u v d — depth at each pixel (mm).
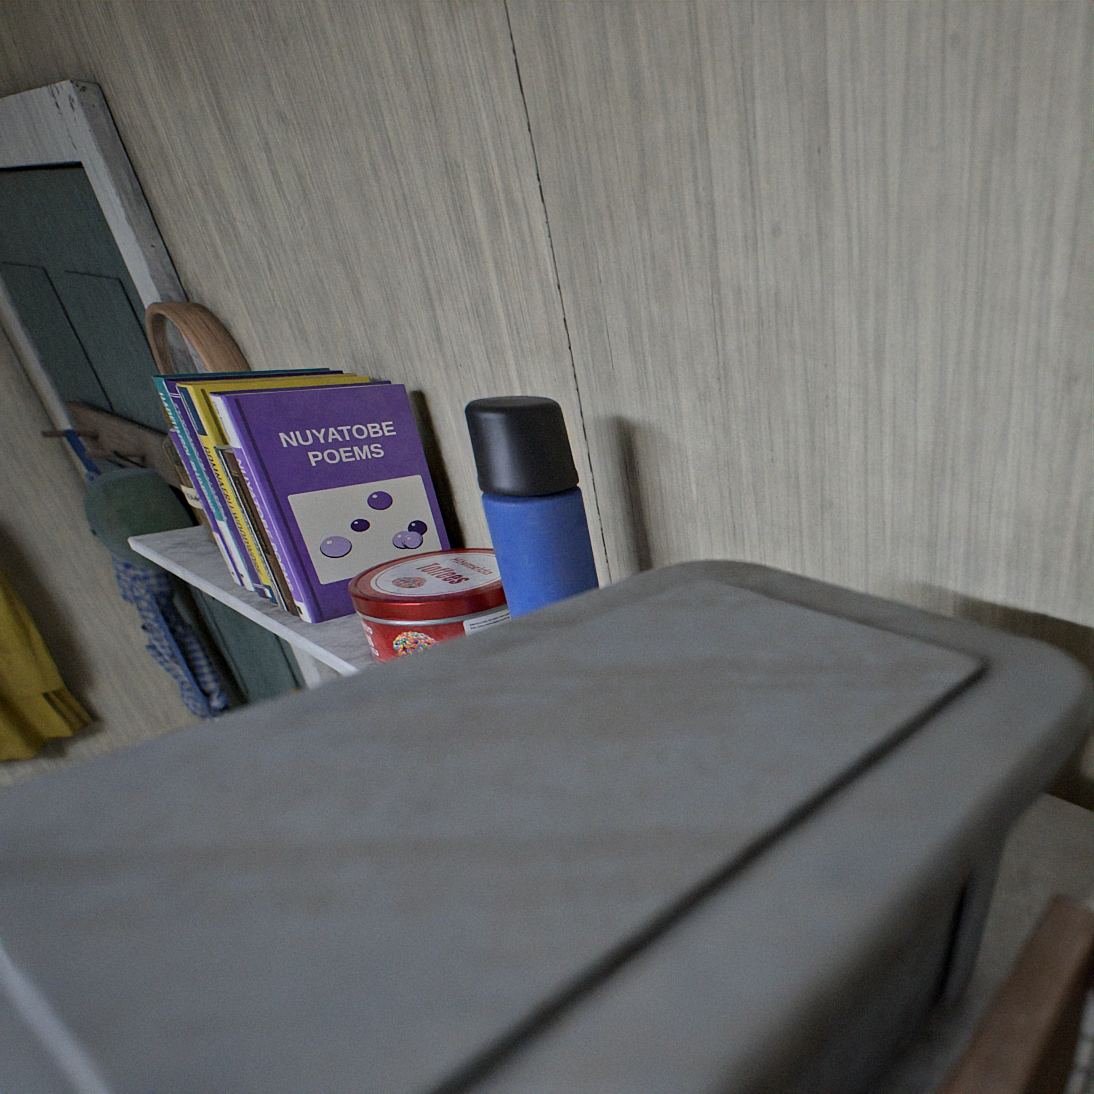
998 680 304
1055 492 485
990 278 456
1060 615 517
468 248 725
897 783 241
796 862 207
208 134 915
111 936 172
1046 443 476
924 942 297
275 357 1053
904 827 222
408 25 654
